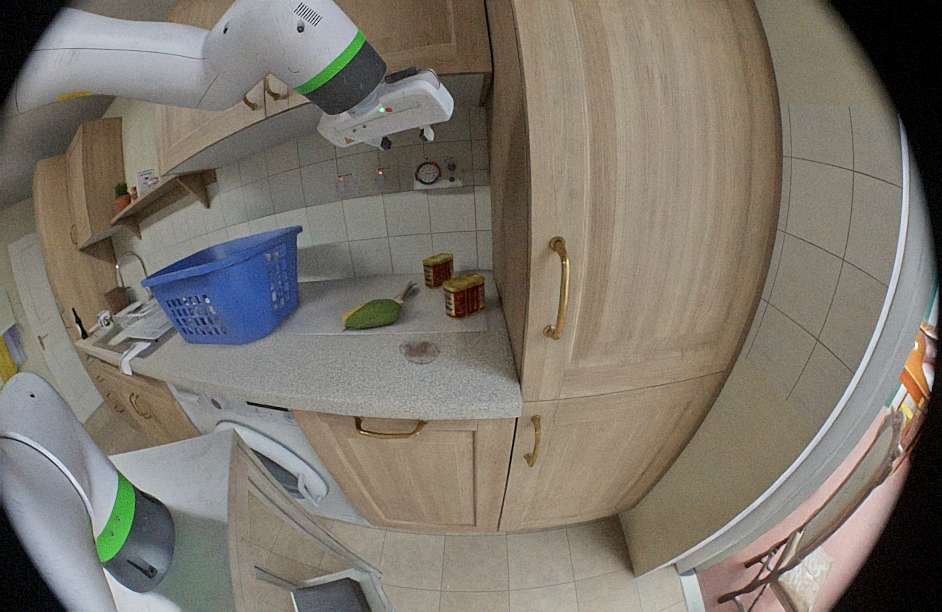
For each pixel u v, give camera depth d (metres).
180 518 0.163
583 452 0.523
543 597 0.583
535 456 0.455
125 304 1.024
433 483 0.601
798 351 0.223
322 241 0.941
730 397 0.407
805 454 0.173
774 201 0.243
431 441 0.518
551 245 0.328
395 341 0.588
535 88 0.246
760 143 0.205
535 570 0.694
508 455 0.527
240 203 0.876
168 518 0.150
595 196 0.304
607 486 0.610
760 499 0.245
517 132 0.325
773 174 0.220
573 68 0.227
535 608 0.548
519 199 0.373
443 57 0.417
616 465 0.555
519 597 0.602
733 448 0.359
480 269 0.958
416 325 0.639
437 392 0.440
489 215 0.872
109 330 0.750
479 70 0.427
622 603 0.463
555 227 0.320
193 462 0.247
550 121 0.263
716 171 0.252
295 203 0.878
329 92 0.226
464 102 0.658
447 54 0.413
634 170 0.276
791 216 0.220
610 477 0.584
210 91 0.171
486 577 0.697
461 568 0.741
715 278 0.326
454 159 0.768
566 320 0.376
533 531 0.853
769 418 0.272
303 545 0.787
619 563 0.624
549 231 0.323
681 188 0.275
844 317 0.114
